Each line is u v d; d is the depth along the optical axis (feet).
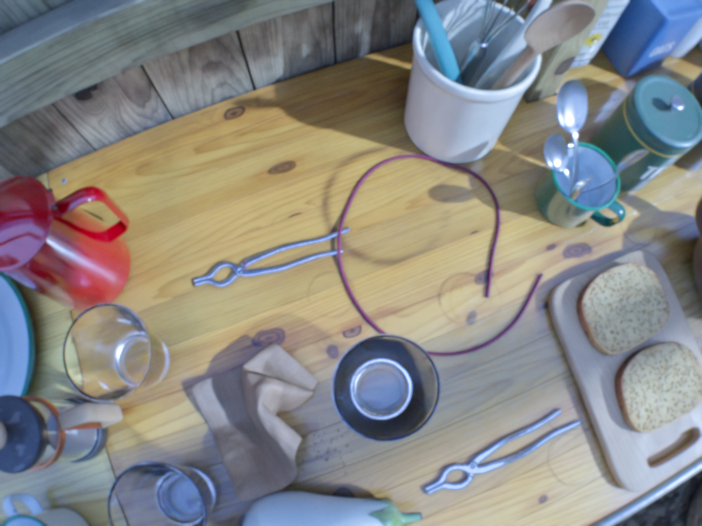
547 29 1.215
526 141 2.049
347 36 2.029
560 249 1.911
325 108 2.096
